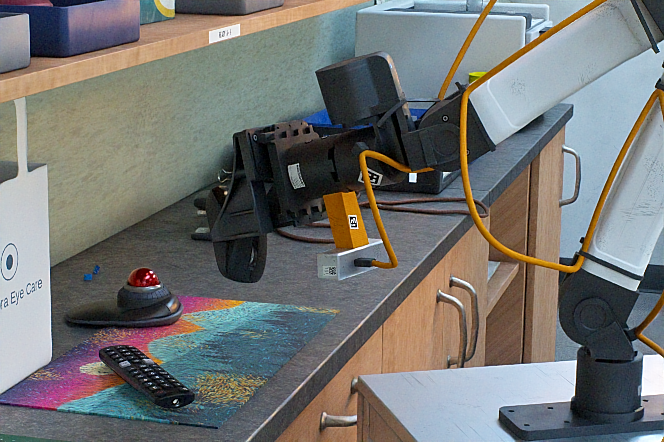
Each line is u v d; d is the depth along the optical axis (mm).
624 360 1456
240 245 1537
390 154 1443
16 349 1539
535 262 1364
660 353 1440
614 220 1426
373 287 1942
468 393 1568
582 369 1467
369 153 1429
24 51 1290
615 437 1449
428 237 2218
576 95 5392
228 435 1419
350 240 1479
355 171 1448
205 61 2523
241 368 1606
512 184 3225
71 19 1376
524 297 3285
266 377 1578
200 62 2501
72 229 2079
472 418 1495
